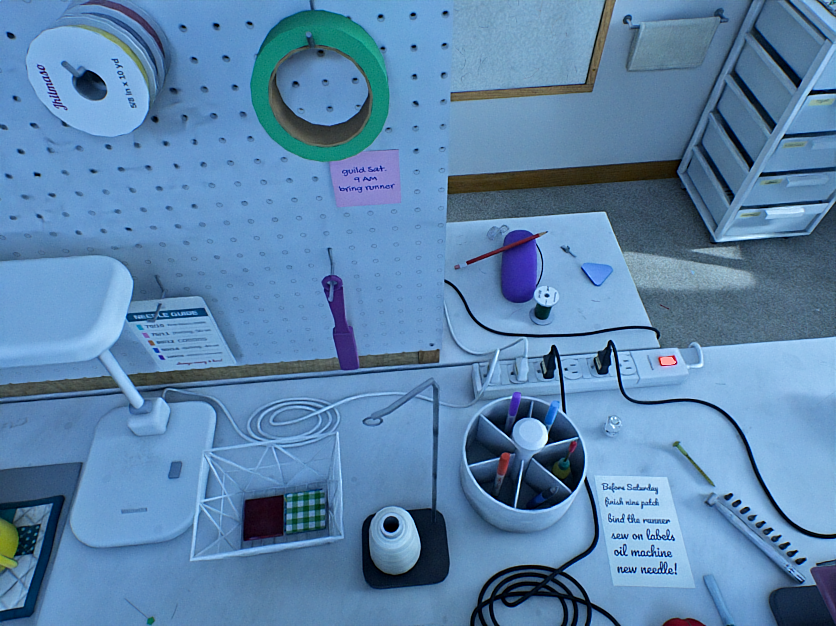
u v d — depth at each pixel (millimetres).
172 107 490
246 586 715
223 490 738
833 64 1468
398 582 701
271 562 731
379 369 903
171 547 745
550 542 740
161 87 439
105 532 737
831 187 1819
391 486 787
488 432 762
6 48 441
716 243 2038
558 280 1005
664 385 875
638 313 958
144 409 782
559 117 2014
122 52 379
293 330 764
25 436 844
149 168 544
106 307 436
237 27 441
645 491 777
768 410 847
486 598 702
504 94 1887
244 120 506
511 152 2118
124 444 809
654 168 2225
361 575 720
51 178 539
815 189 1820
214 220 596
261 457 741
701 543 736
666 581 710
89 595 713
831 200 1861
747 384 874
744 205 1853
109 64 384
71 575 727
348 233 627
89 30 379
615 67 1879
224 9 430
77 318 429
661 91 1967
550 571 716
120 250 620
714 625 681
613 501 770
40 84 389
